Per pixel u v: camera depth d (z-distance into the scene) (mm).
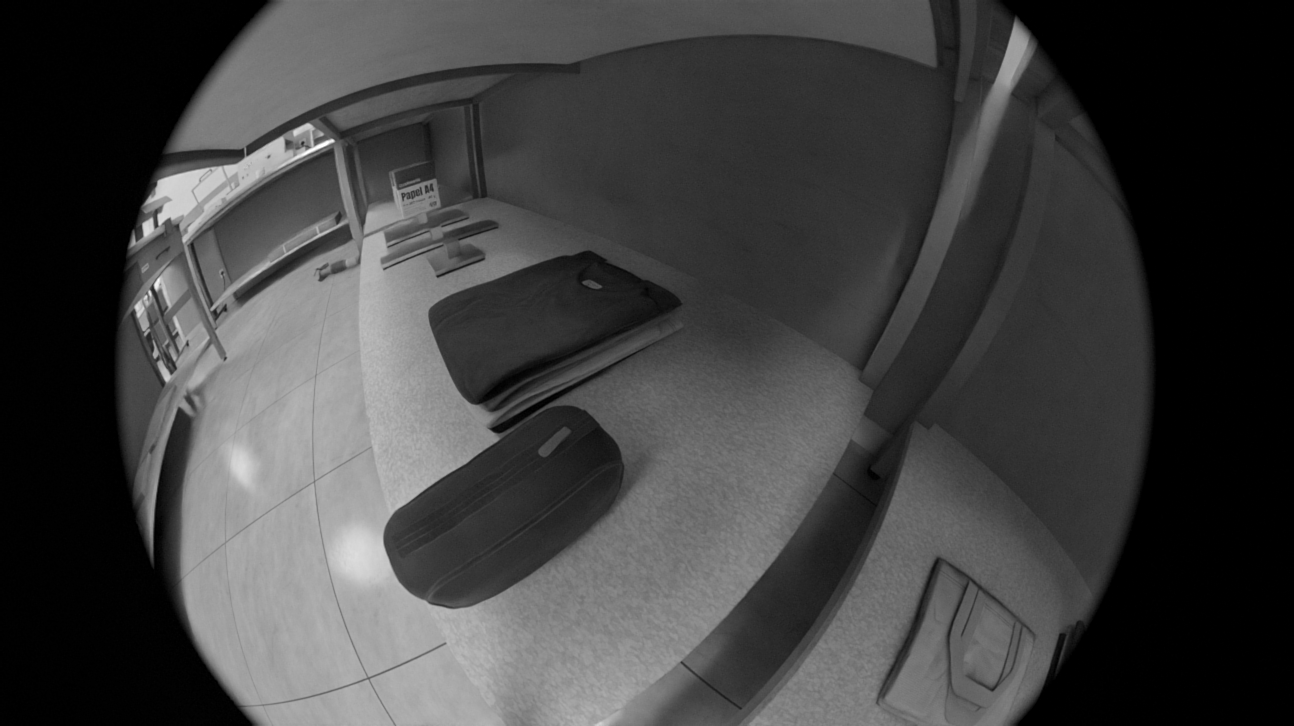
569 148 889
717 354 521
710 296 667
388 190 2230
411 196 1274
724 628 352
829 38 116
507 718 147
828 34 110
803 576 402
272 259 1277
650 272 741
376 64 123
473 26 126
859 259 456
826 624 220
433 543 173
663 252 821
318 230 1521
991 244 246
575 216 1041
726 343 545
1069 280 127
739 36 337
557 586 256
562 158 940
